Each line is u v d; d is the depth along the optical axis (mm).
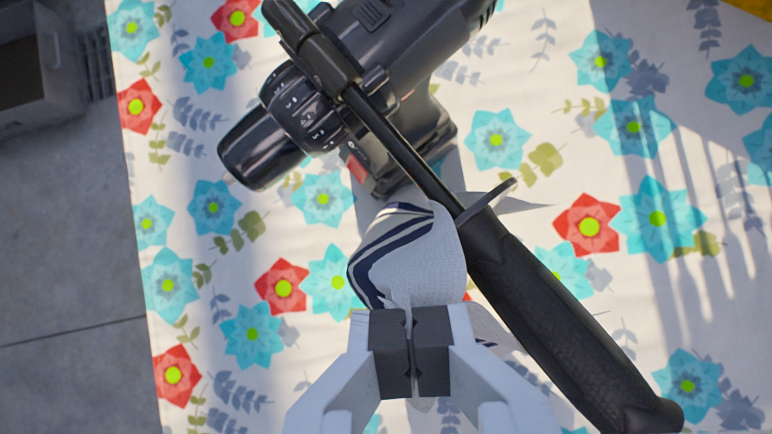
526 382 87
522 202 277
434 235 171
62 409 1480
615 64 436
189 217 504
